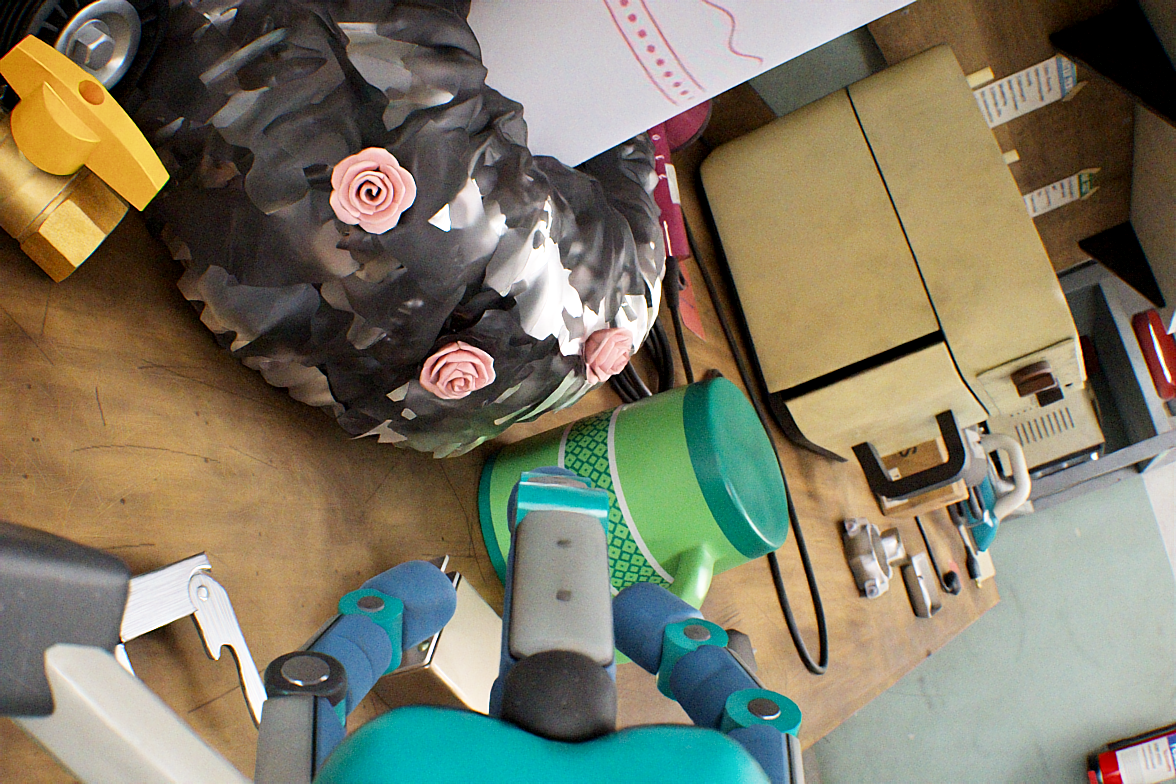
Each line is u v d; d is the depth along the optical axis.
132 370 0.291
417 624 0.205
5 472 0.238
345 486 0.360
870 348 0.811
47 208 0.250
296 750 0.152
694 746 0.118
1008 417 2.100
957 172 0.796
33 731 0.088
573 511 0.160
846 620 0.862
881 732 3.122
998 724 2.940
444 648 0.327
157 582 0.250
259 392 0.338
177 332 0.313
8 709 0.082
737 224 0.893
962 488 1.188
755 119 1.043
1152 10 0.902
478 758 0.113
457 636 0.336
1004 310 0.761
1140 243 1.695
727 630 0.591
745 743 0.170
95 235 0.258
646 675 0.505
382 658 0.192
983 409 0.922
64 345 0.270
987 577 1.792
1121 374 2.276
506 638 0.136
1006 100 1.127
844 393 0.826
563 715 0.121
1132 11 0.950
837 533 0.938
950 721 3.017
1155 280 1.685
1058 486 1.966
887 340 0.804
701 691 0.189
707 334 0.804
